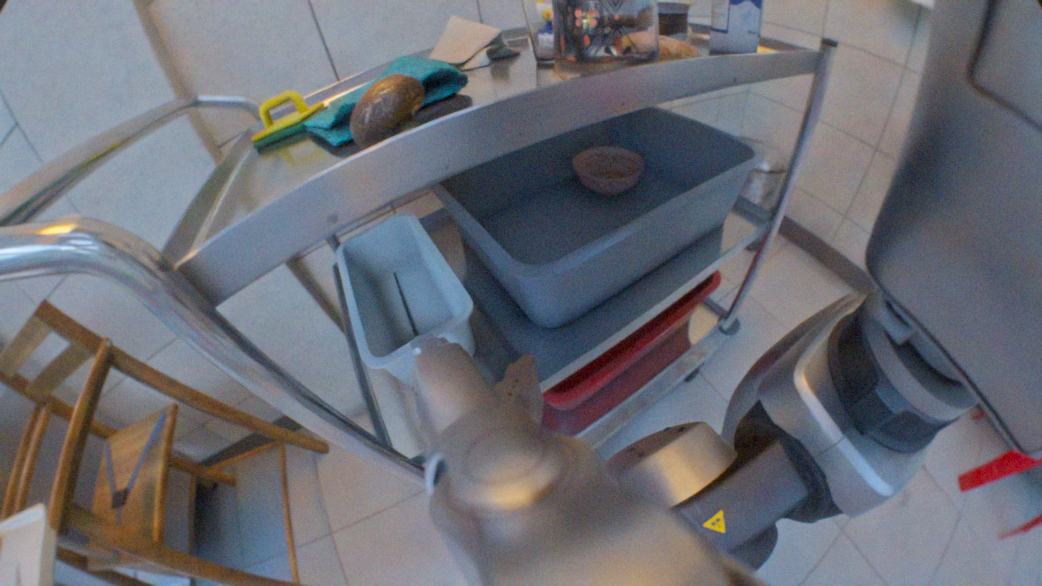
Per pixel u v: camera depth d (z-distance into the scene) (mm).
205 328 122
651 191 656
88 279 356
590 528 58
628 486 193
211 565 335
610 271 427
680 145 602
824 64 287
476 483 85
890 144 639
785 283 1079
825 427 123
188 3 248
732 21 299
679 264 517
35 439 204
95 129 230
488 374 440
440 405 143
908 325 87
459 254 611
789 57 263
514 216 657
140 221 361
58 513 123
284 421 922
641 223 367
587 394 682
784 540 567
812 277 1073
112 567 219
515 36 518
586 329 464
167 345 557
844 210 914
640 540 52
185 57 300
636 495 64
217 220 201
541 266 343
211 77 350
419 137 153
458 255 610
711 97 977
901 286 70
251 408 815
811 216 1066
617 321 464
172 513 564
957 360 53
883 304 98
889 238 71
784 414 150
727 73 233
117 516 284
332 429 214
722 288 1116
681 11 323
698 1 688
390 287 576
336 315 792
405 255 601
